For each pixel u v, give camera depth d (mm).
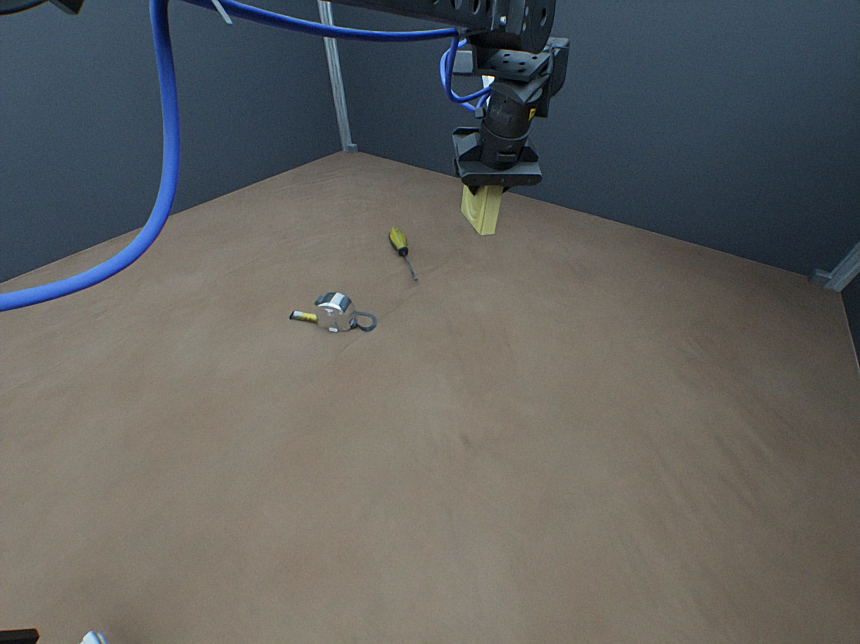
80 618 353
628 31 744
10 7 88
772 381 586
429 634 351
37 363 598
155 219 167
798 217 757
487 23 293
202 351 623
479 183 470
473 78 983
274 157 1174
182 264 817
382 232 930
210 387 567
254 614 360
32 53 671
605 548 408
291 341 643
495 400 555
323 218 984
